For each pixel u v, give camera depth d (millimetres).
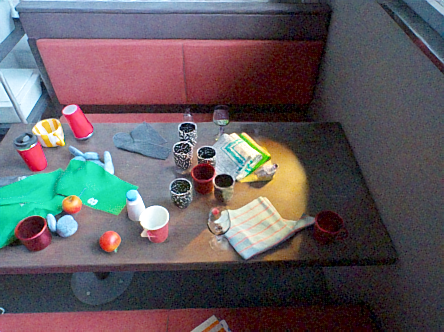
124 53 1745
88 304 1694
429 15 994
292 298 1738
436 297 907
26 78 1887
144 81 1861
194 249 1089
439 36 940
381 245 1115
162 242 1105
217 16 1665
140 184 1278
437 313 904
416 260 995
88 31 1693
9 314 1223
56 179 1264
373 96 1251
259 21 1690
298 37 1756
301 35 1749
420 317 979
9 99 1745
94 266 1048
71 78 1834
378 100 1213
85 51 1731
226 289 1764
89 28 1683
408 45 1024
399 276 1087
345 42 1509
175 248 1090
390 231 1140
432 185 918
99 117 2012
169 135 1480
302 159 1392
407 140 1034
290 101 1999
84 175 1237
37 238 1033
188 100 1968
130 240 1107
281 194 1259
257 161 1322
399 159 1080
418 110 977
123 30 1696
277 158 1393
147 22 1673
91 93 1903
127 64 1786
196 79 1866
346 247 1107
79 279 1775
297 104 2080
